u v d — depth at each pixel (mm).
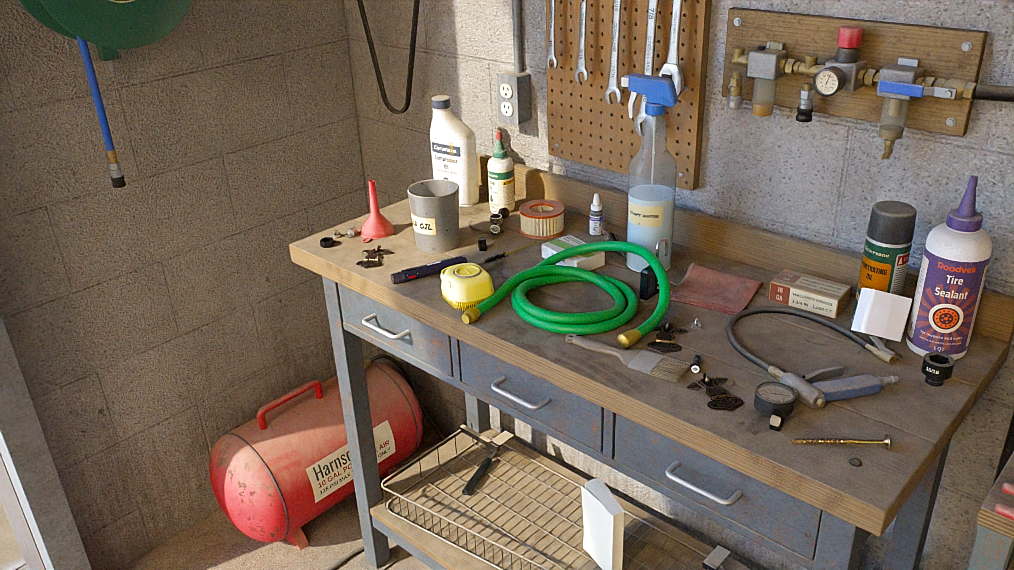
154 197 1912
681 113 1549
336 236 1725
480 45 1867
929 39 1225
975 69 1198
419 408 2315
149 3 1621
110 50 1721
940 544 1533
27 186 1707
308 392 2238
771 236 1497
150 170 1888
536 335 1355
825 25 1319
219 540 2198
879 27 1266
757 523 1175
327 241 1679
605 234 1633
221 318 2136
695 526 1953
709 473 1203
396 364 2375
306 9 2063
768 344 1306
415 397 2321
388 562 2101
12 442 1747
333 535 2200
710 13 1462
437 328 1457
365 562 2104
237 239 2104
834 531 1084
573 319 1337
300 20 2059
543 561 1824
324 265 1642
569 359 1288
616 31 1547
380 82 2058
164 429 2105
